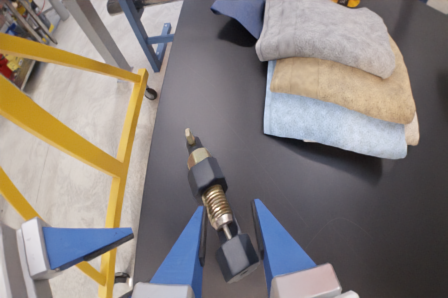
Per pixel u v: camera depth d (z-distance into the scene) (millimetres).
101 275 711
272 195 211
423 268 145
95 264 947
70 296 884
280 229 83
